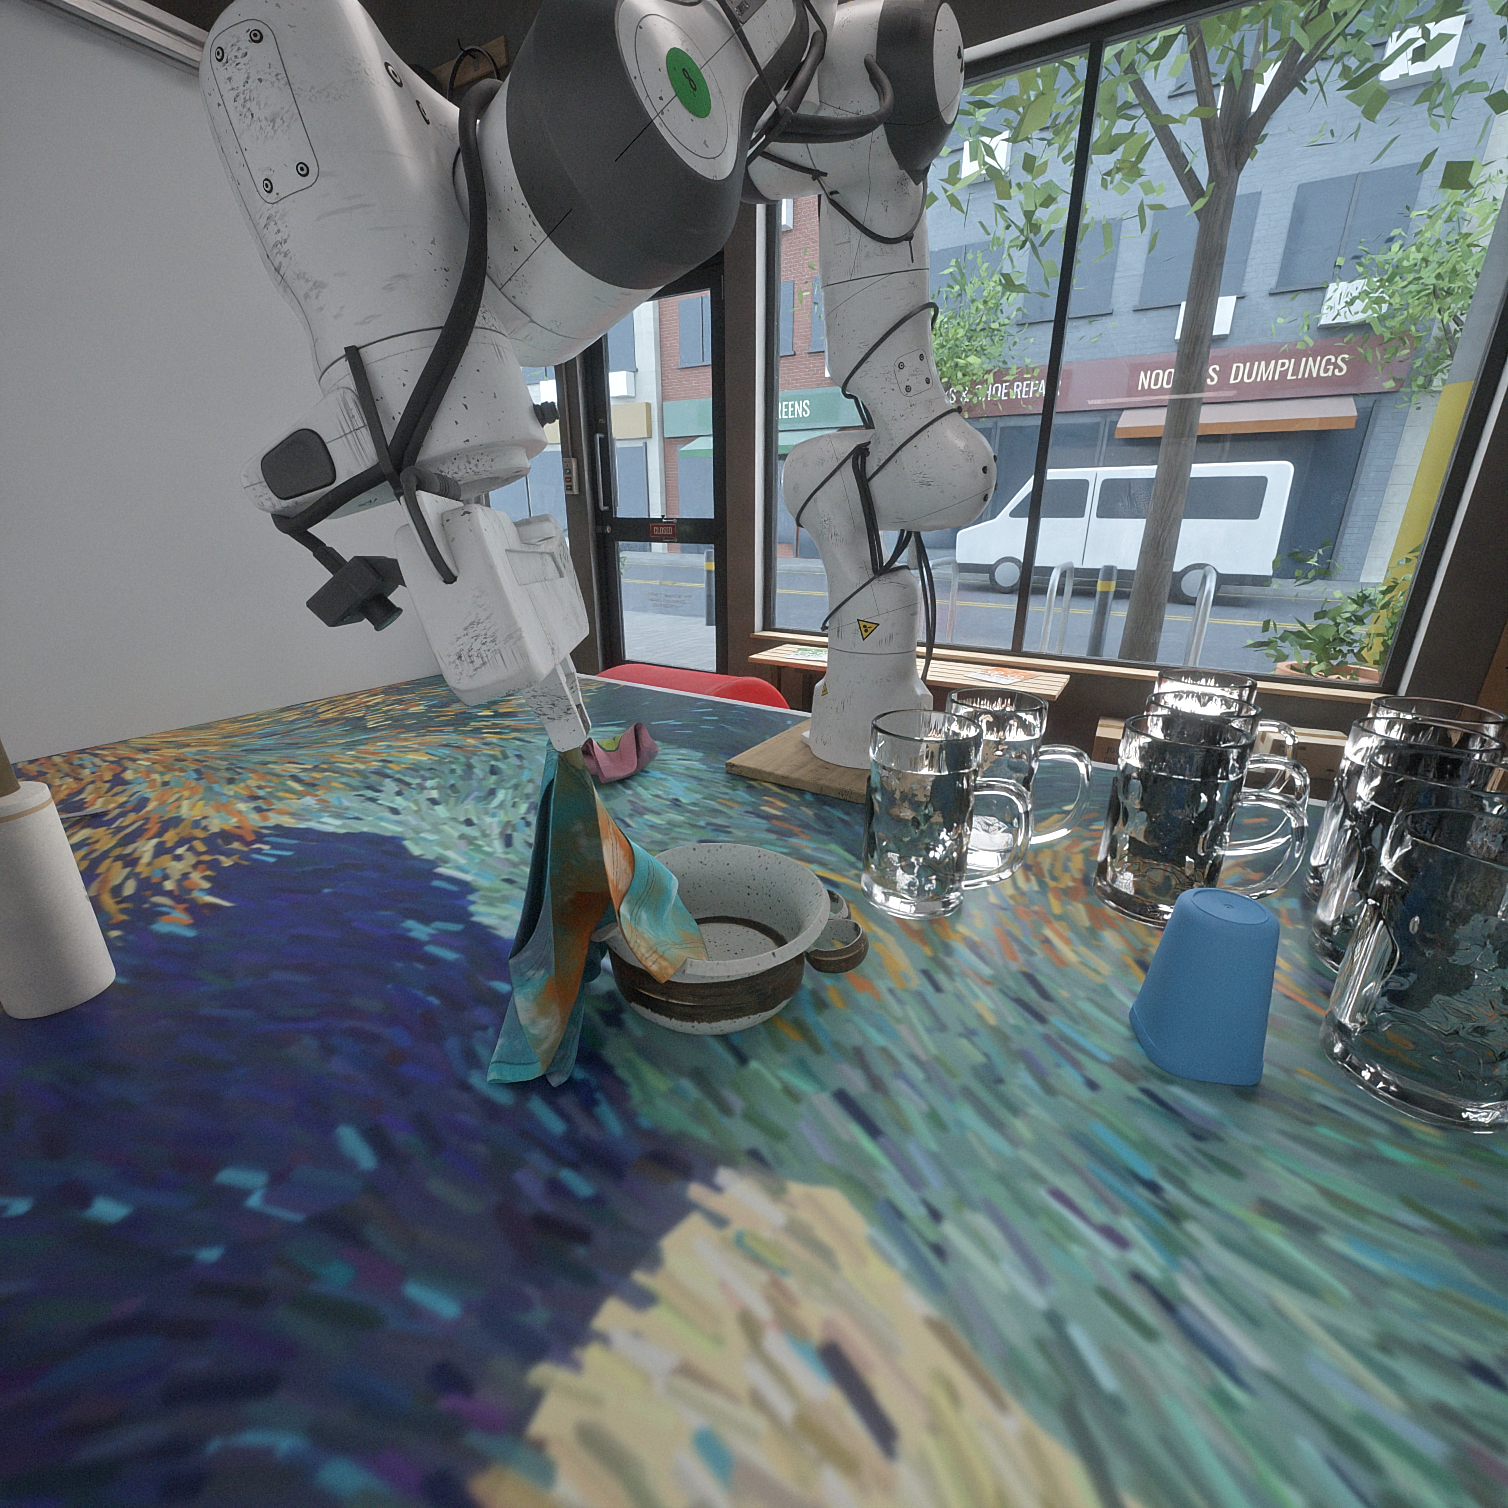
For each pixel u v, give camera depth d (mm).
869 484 744
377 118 269
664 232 287
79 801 771
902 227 631
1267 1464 238
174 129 905
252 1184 334
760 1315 281
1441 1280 295
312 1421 248
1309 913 566
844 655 820
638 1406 252
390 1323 278
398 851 662
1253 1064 392
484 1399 254
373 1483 232
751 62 323
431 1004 457
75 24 816
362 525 1197
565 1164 345
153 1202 325
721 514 3734
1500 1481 234
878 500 747
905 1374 262
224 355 992
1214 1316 281
